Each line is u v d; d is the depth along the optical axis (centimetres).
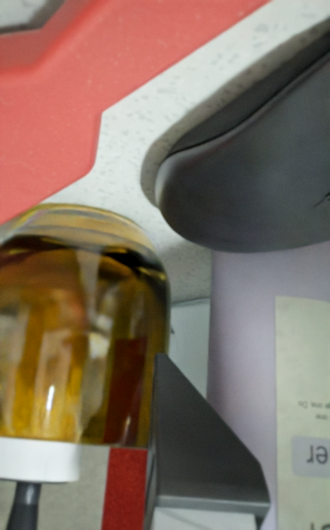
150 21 7.9
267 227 13.2
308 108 9.9
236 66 11.2
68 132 10.9
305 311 16.9
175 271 24.1
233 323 17.4
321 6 9.6
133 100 12.6
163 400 13.7
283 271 17.5
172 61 8.7
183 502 10.6
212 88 12.0
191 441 12.1
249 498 10.7
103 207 18.3
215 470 11.3
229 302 17.8
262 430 15.5
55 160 12.0
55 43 8.7
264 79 11.4
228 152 11.2
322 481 14.9
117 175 16.1
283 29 10.2
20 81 9.5
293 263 17.6
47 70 9.2
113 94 9.6
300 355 16.3
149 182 16.4
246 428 15.7
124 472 33.1
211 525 10.5
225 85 11.8
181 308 28.4
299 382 15.9
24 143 11.4
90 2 7.9
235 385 16.4
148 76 9.1
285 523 14.4
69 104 10.0
